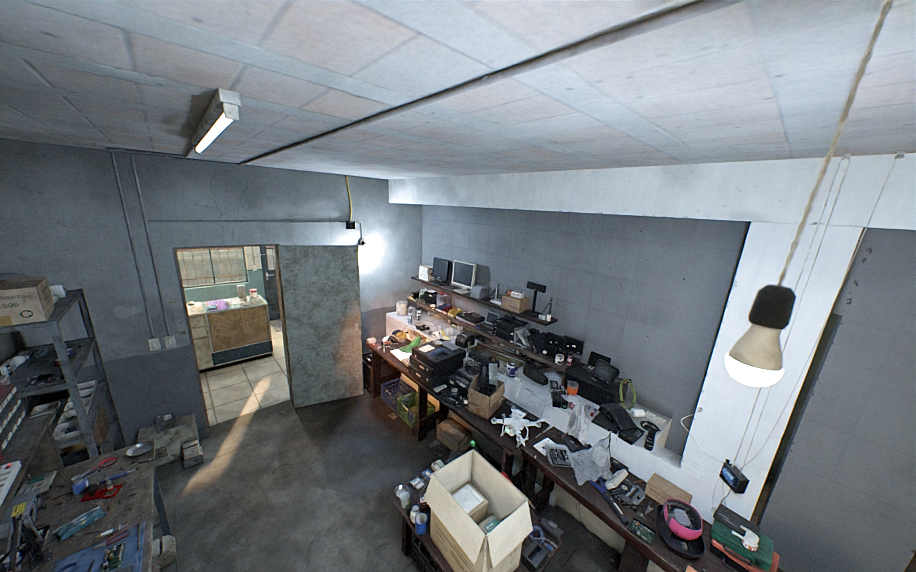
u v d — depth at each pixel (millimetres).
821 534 2004
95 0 512
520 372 3161
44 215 2373
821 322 1504
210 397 4119
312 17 529
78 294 2444
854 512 1886
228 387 4352
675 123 1023
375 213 4163
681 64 626
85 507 1767
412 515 2067
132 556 1541
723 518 1744
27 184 2290
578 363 3024
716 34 518
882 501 1800
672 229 2367
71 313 2576
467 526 1604
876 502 1817
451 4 476
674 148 1397
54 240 2432
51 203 2382
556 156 1758
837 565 1971
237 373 4703
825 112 853
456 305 4373
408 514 2117
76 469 2002
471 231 3950
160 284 2900
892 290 1673
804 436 1999
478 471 2045
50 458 1942
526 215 3312
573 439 2537
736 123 990
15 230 2301
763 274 1629
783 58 583
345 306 3923
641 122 1031
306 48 639
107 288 2680
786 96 758
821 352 2828
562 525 2677
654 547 1742
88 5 527
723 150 1387
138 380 2951
